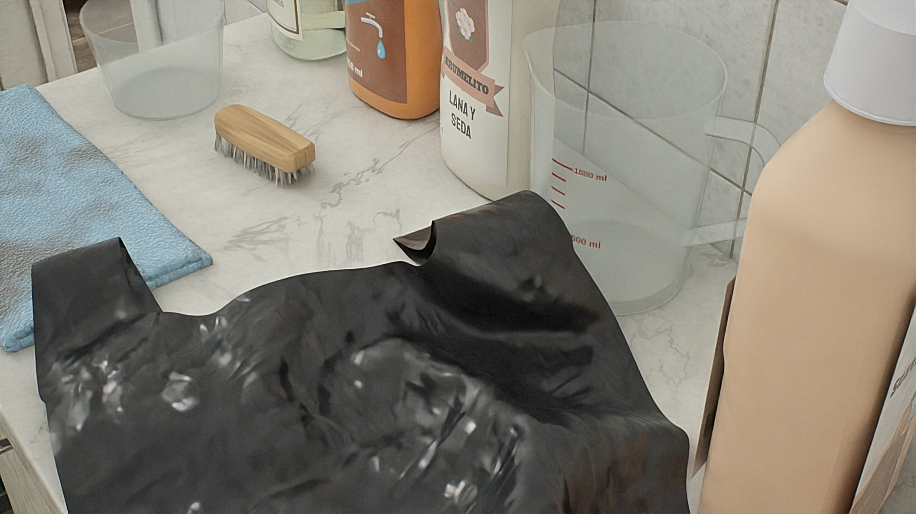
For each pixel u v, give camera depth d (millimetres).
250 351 701
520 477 595
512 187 842
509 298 722
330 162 898
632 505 635
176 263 790
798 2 685
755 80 736
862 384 506
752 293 514
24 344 741
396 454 661
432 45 909
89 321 746
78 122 942
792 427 535
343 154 907
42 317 739
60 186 858
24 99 946
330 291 750
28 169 875
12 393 713
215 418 669
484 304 728
